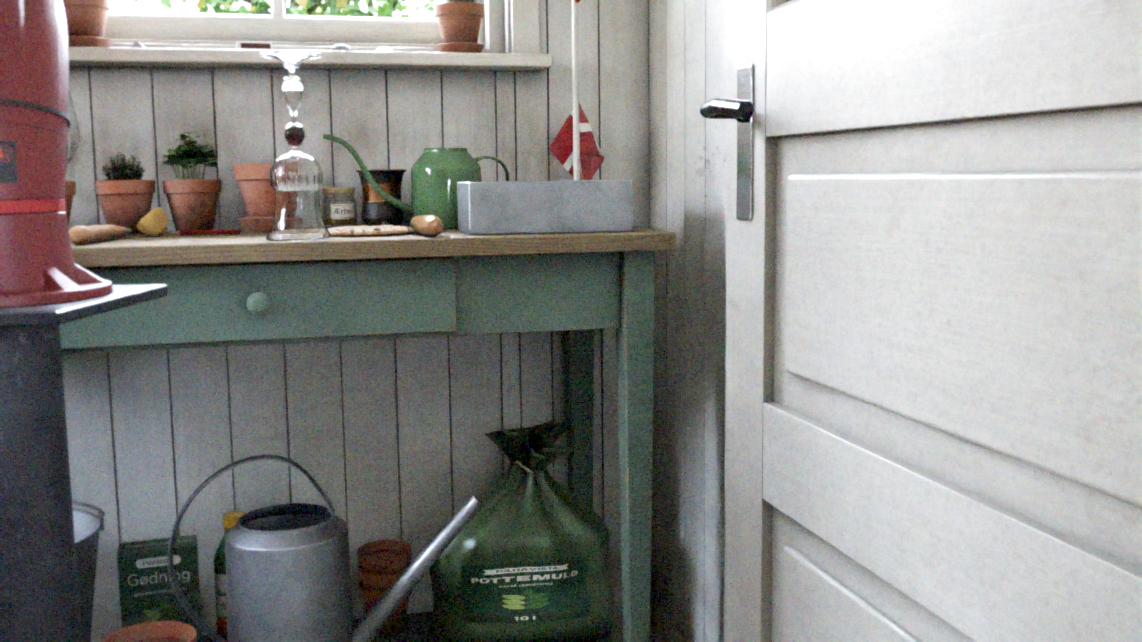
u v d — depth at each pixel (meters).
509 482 1.807
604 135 2.010
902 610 0.982
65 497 1.078
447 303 1.556
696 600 1.891
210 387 1.895
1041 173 0.767
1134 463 0.691
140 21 1.885
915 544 0.933
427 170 1.791
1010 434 0.811
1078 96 0.717
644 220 2.048
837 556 1.098
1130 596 0.691
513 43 1.939
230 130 1.853
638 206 2.042
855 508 1.031
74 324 1.440
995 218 0.817
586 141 1.902
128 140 1.816
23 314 0.933
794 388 1.177
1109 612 0.710
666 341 1.988
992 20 0.801
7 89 0.995
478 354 2.002
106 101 1.801
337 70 1.883
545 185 1.587
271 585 1.596
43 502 1.050
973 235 0.844
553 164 1.993
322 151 1.893
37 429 1.041
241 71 1.846
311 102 1.879
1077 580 0.738
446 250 1.516
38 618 1.054
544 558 1.759
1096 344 0.719
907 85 0.914
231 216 1.870
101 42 1.741
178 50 1.741
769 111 1.178
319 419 1.946
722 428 1.740
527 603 1.772
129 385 1.862
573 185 1.595
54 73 1.043
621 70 2.003
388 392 1.970
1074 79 0.720
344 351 1.943
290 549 1.595
